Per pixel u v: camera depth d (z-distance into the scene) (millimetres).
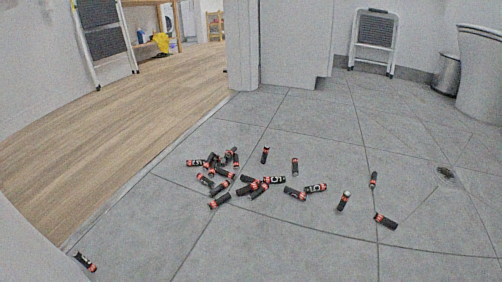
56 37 820
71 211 326
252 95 824
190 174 430
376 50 1104
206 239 295
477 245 185
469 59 539
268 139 535
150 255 266
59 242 260
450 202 281
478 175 318
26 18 615
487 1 519
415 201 307
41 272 95
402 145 471
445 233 230
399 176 373
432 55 916
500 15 499
